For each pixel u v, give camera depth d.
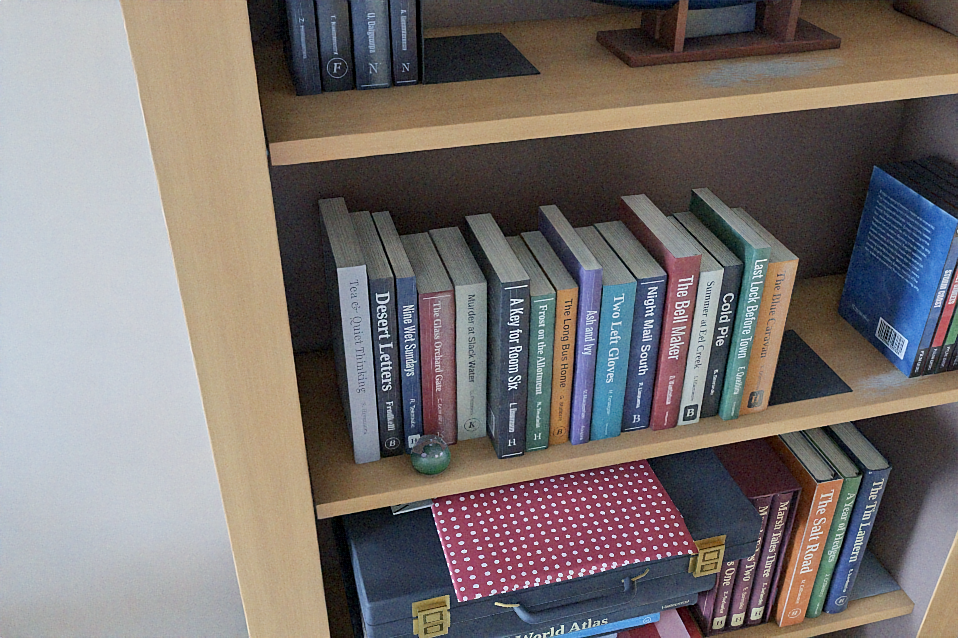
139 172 0.925
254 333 0.713
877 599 1.199
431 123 0.688
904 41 0.848
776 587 1.132
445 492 0.882
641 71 0.783
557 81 0.763
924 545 1.159
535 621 0.841
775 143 1.063
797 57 0.812
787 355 1.040
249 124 0.626
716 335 0.896
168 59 0.591
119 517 1.146
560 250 0.867
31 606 1.186
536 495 0.914
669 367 0.894
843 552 1.123
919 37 0.858
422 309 0.825
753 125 1.043
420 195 0.985
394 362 0.846
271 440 0.772
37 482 1.089
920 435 1.137
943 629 1.205
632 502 0.907
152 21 0.577
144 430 1.088
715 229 0.906
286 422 0.766
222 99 0.613
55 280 0.963
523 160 0.994
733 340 0.903
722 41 0.822
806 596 1.142
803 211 1.126
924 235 0.951
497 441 0.894
